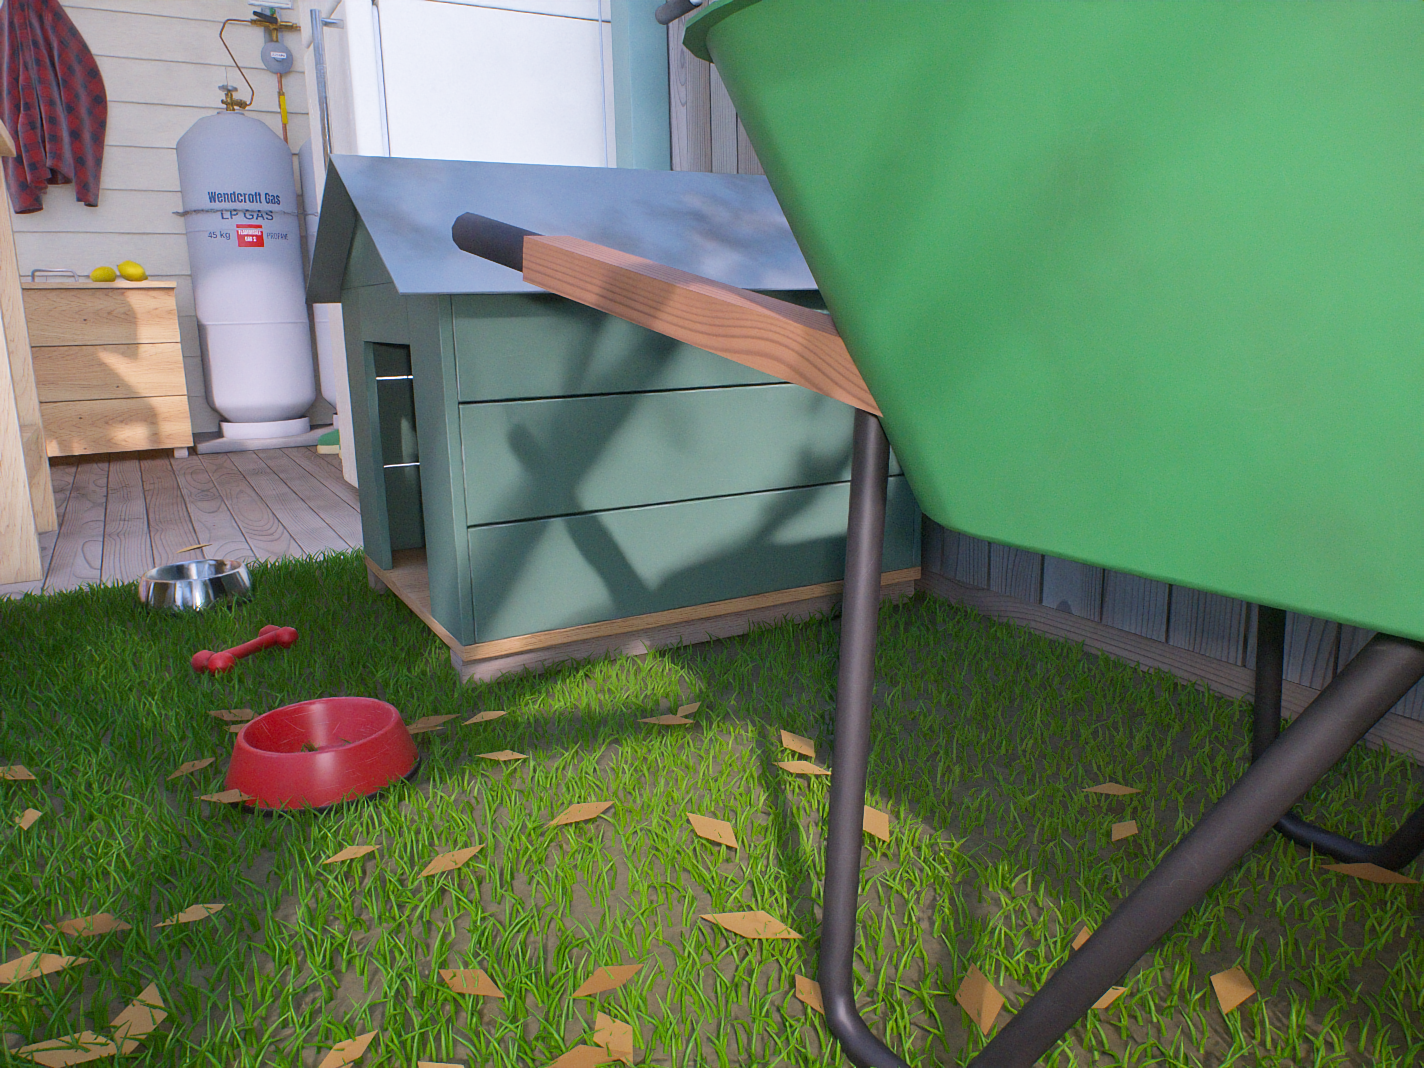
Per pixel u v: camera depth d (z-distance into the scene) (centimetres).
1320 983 70.9
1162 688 124.4
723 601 144.3
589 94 228.9
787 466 145.6
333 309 253.3
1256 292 34.6
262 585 174.9
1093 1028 67.0
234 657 138.0
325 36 223.1
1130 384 40.4
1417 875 83.8
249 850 88.6
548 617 131.7
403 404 175.6
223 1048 65.3
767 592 147.7
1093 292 39.9
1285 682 114.3
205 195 353.9
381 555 165.0
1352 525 35.5
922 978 72.3
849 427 149.7
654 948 76.4
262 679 135.1
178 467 329.2
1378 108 29.3
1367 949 73.5
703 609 142.8
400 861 86.2
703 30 52.6
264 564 187.1
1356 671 41.2
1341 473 35.0
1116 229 37.9
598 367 129.3
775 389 142.5
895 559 158.2
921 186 44.7
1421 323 30.9
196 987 70.6
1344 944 72.7
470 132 217.9
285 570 189.7
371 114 208.0
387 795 99.7
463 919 80.6
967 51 39.8
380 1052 66.2
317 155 247.6
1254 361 35.8
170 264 384.9
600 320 128.3
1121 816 94.4
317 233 153.0
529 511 128.0
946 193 43.8
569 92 226.7
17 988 69.8
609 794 100.9
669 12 188.9
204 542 217.6
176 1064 65.5
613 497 133.3
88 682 129.8
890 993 70.0
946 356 48.1
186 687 128.3
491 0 215.5
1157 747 108.8
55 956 73.6
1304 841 87.1
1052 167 39.0
